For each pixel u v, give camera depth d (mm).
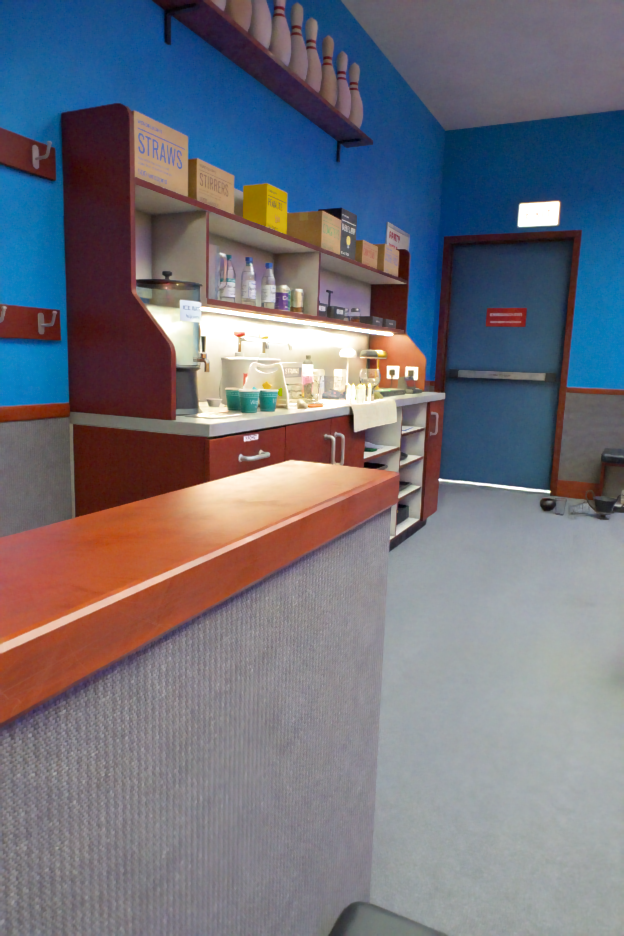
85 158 2010
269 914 654
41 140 1979
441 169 5652
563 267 5487
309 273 3180
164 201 2196
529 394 5742
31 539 501
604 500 4908
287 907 693
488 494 5621
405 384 4073
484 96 4889
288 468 856
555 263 5509
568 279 5482
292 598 627
